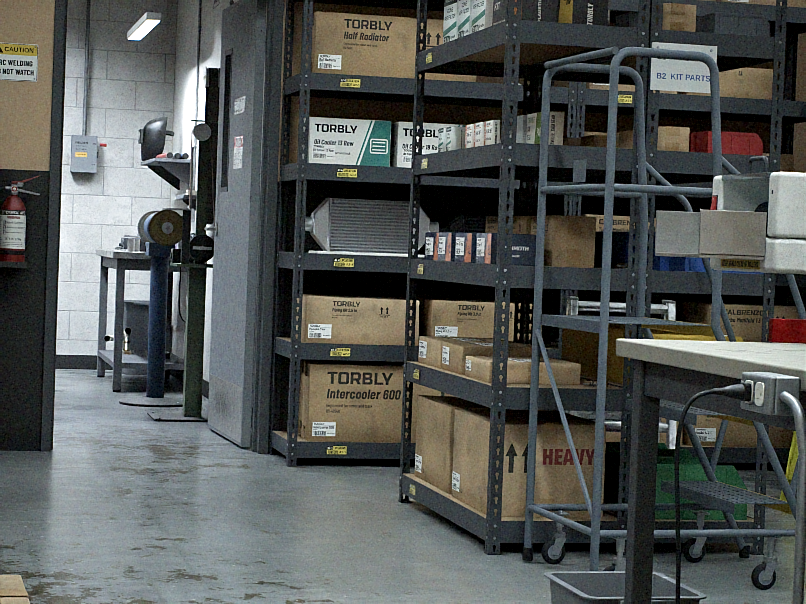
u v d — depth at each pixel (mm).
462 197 8843
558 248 6401
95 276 13568
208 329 11564
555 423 6204
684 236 4063
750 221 3839
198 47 12322
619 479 6153
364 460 8558
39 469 7790
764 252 3848
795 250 3813
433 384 6799
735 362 3052
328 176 8216
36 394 8427
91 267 13560
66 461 8096
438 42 8392
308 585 5401
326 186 8693
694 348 3319
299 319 8207
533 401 5915
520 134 6785
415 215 7218
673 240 4058
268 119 8661
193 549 5946
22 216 8282
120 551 5857
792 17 8684
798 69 9206
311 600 5177
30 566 5535
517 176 7303
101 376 12881
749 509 7393
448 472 6696
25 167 8380
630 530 3573
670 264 6360
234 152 9176
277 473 7960
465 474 6463
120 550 5875
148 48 13596
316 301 8271
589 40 6078
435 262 6824
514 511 6173
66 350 13540
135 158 13603
